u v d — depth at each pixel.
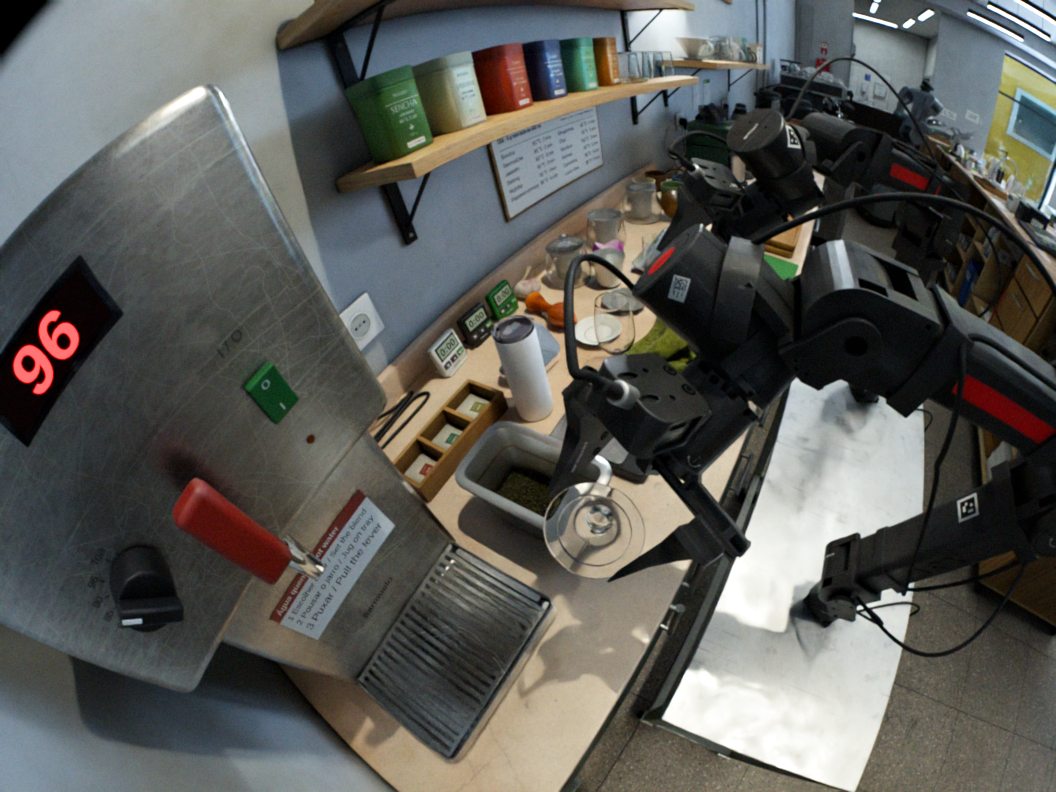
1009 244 1.041
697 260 0.188
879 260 0.162
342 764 0.385
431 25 0.354
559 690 0.454
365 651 0.443
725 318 0.200
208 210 0.097
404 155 0.391
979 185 1.299
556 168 0.805
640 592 0.500
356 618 0.412
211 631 0.170
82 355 0.074
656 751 1.147
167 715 0.206
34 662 0.098
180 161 0.074
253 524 0.150
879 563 0.335
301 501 0.210
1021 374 0.124
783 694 0.446
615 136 0.924
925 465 1.467
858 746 0.386
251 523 0.149
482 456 0.524
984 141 2.041
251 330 0.144
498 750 0.424
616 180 1.044
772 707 0.441
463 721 0.407
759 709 0.444
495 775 0.409
